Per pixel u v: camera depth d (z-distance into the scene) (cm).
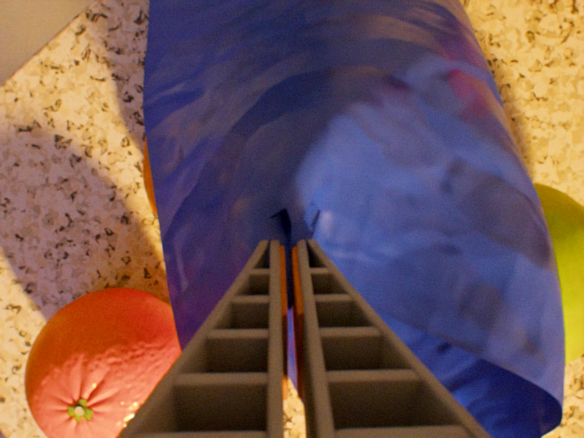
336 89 11.6
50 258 21.4
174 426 6.4
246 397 6.3
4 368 22.1
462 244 11.7
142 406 5.8
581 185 20.8
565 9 19.9
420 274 11.6
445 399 5.9
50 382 16.1
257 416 6.4
